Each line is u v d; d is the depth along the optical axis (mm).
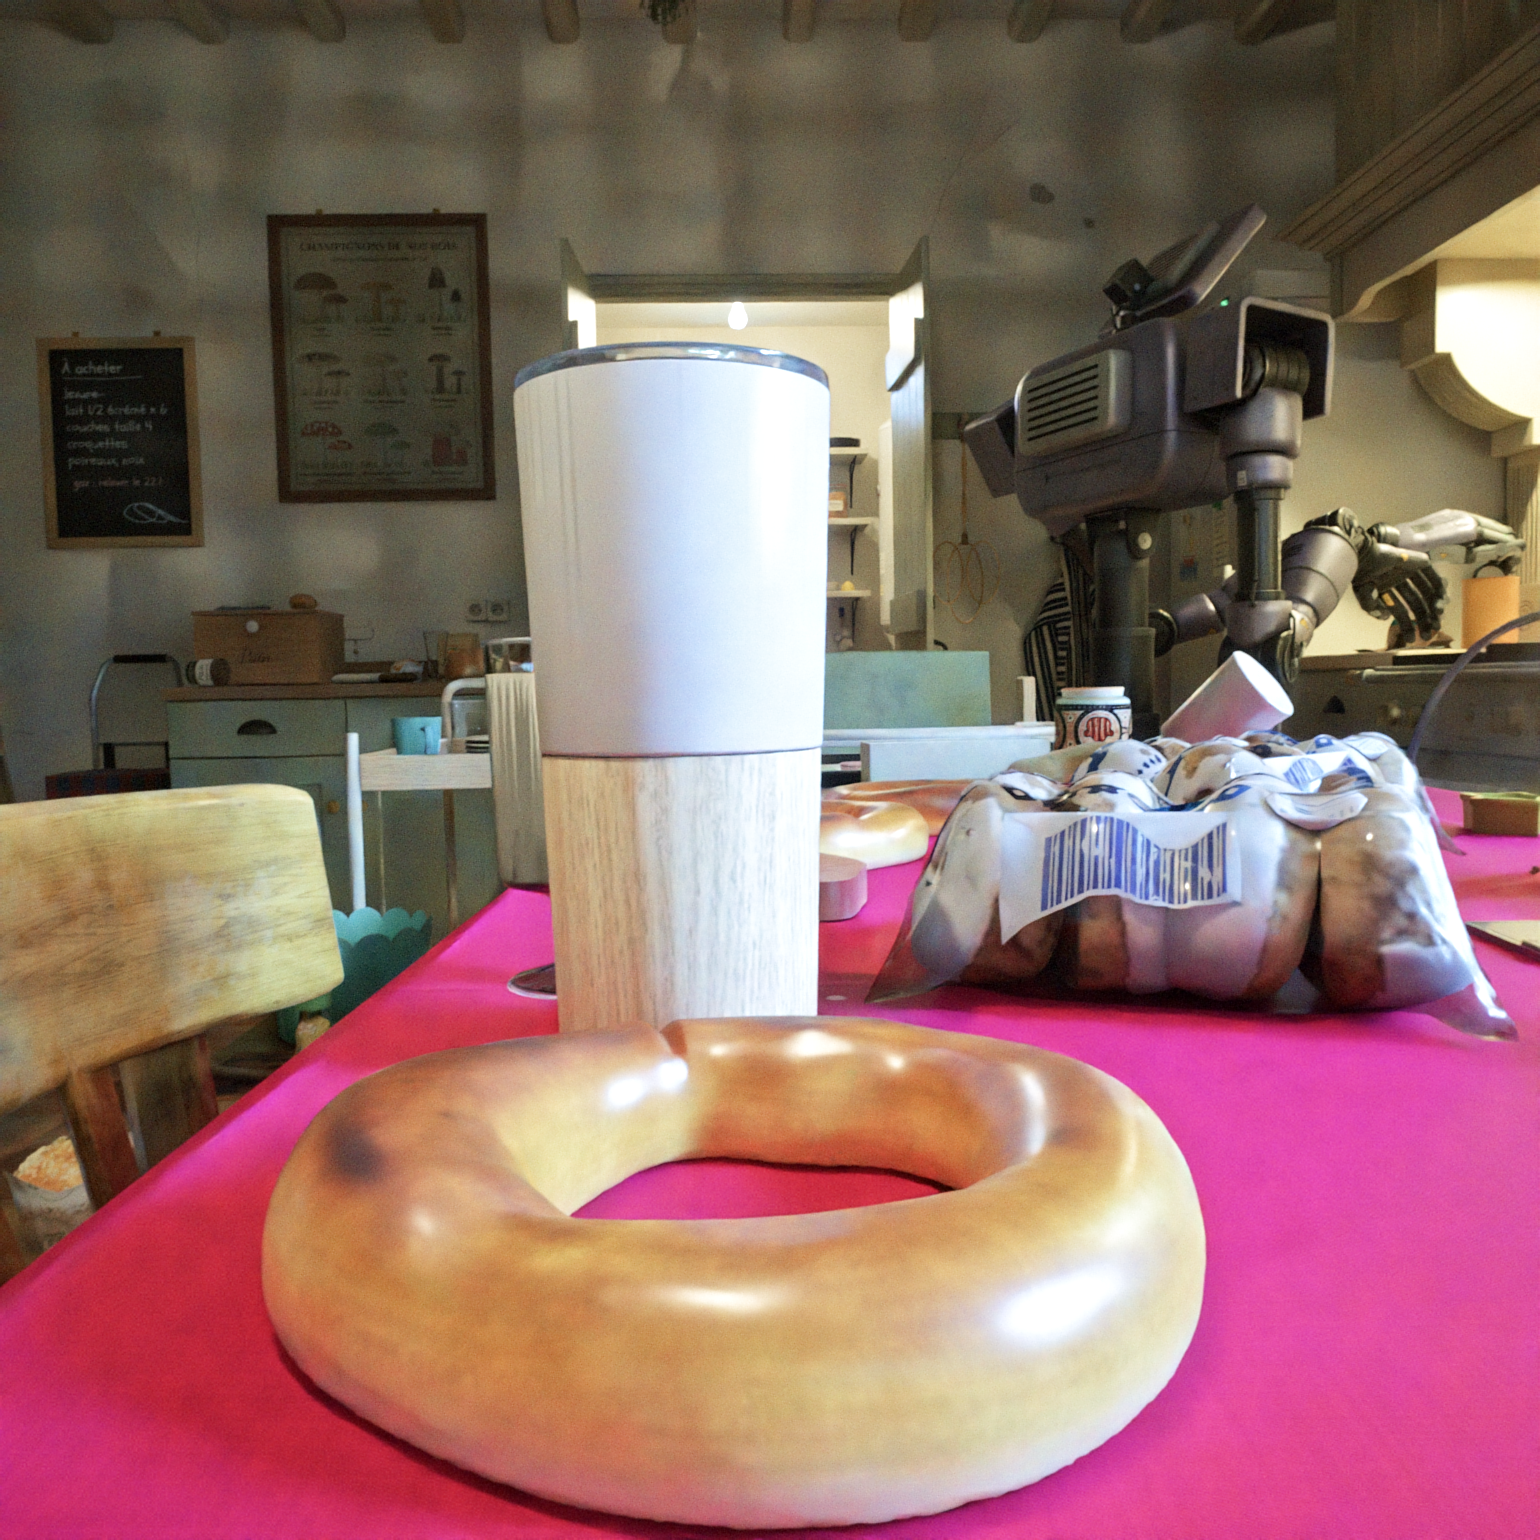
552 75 3798
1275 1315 207
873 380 5514
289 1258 191
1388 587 2657
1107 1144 205
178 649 3860
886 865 711
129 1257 233
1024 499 2694
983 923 402
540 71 3796
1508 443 2927
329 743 3375
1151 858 391
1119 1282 173
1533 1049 349
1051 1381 160
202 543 3828
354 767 1744
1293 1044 358
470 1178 192
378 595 3875
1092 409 2396
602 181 3824
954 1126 253
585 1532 156
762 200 3847
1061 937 424
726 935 331
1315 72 3891
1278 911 374
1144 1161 203
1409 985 366
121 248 3779
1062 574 3885
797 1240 168
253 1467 170
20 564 3825
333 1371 180
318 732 3372
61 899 439
